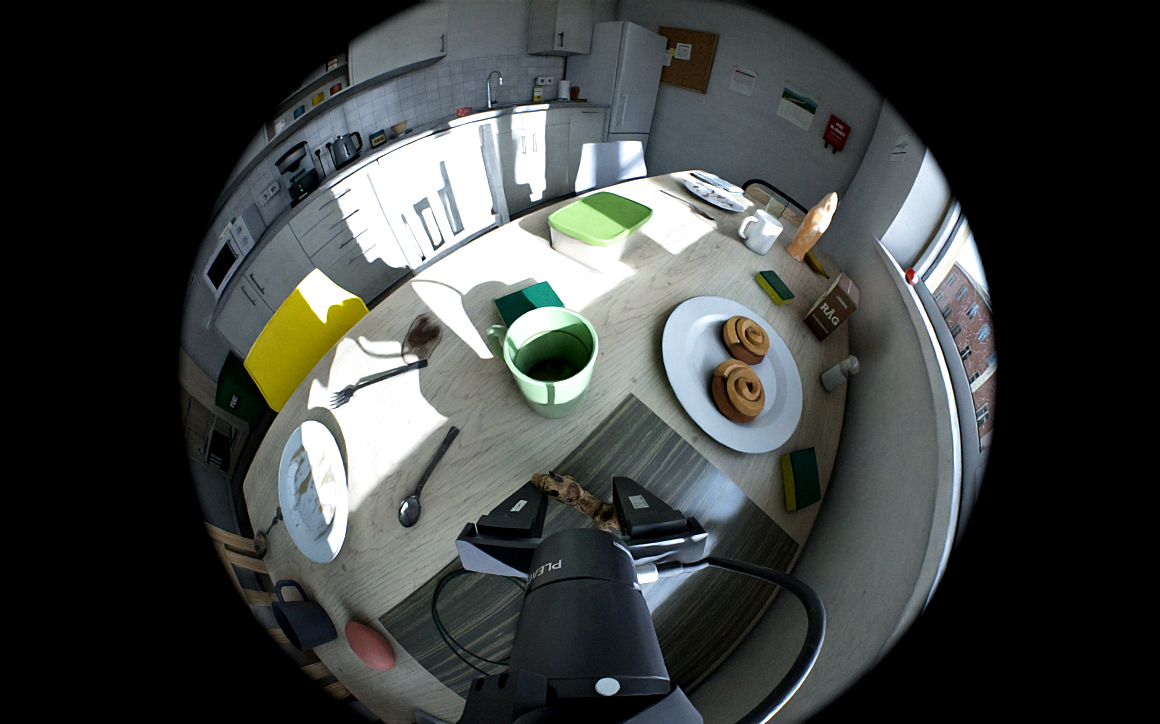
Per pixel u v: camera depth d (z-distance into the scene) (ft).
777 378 1.044
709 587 0.641
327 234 2.300
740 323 1.035
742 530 0.743
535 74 3.381
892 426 0.568
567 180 5.825
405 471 0.760
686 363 1.003
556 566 0.294
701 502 0.797
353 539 0.582
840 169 2.476
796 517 0.755
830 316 1.095
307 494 0.587
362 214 2.678
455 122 2.555
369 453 0.764
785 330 1.239
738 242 1.647
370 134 2.019
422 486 0.716
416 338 1.020
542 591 0.249
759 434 0.876
